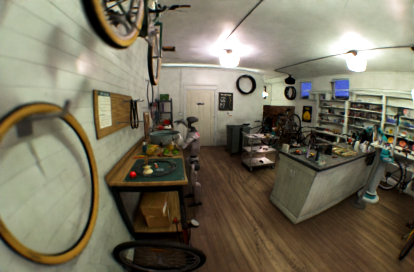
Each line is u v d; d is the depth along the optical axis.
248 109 4.909
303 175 1.370
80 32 0.444
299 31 1.585
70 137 0.556
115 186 0.952
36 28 0.150
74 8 0.286
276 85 6.622
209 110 4.662
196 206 1.878
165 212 1.254
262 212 1.699
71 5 0.251
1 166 0.129
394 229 0.542
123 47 0.426
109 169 1.010
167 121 3.854
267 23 1.563
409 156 1.092
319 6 0.813
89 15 0.175
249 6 1.194
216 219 1.615
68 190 0.480
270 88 7.049
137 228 1.148
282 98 6.329
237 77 4.543
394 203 0.968
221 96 4.600
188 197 2.084
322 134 3.931
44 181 0.332
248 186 2.402
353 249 0.689
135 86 1.801
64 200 0.429
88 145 0.583
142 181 0.981
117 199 0.976
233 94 4.670
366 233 0.800
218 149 4.591
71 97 0.543
